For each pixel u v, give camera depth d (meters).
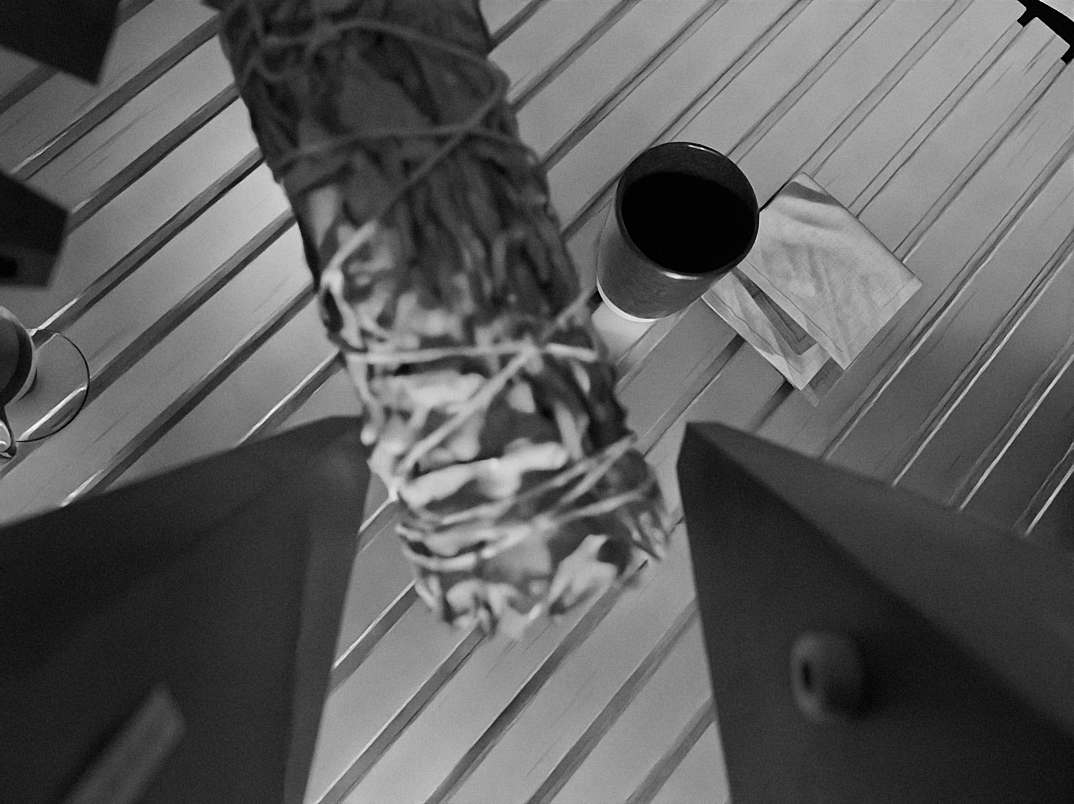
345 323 0.102
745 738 0.080
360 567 0.421
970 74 0.553
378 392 0.099
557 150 0.500
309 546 0.084
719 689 0.090
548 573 0.093
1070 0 0.548
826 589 0.059
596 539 0.094
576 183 0.484
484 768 0.408
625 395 0.460
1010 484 0.479
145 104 0.460
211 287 0.453
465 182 0.095
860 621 0.053
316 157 0.099
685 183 0.410
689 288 0.381
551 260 0.102
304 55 0.098
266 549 0.070
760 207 0.497
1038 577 0.051
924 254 0.505
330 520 0.092
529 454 0.094
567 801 0.410
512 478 0.094
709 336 0.474
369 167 0.094
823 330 0.480
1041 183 0.542
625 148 0.493
